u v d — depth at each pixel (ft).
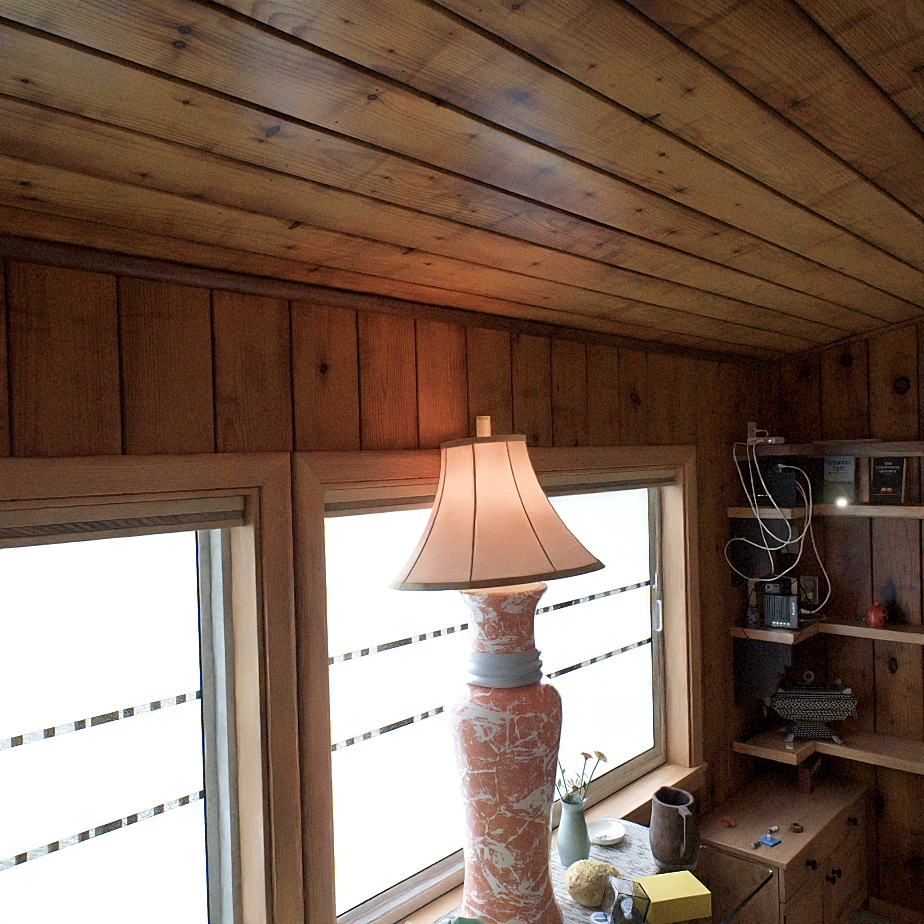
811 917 9.282
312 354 5.634
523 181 4.584
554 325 7.603
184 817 5.404
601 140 4.269
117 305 4.648
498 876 5.951
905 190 5.752
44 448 4.342
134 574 5.172
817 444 10.418
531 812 5.937
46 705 4.777
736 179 5.060
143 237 4.444
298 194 4.276
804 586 11.101
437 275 5.794
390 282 5.768
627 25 3.355
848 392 10.666
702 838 9.238
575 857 6.983
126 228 4.336
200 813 5.489
